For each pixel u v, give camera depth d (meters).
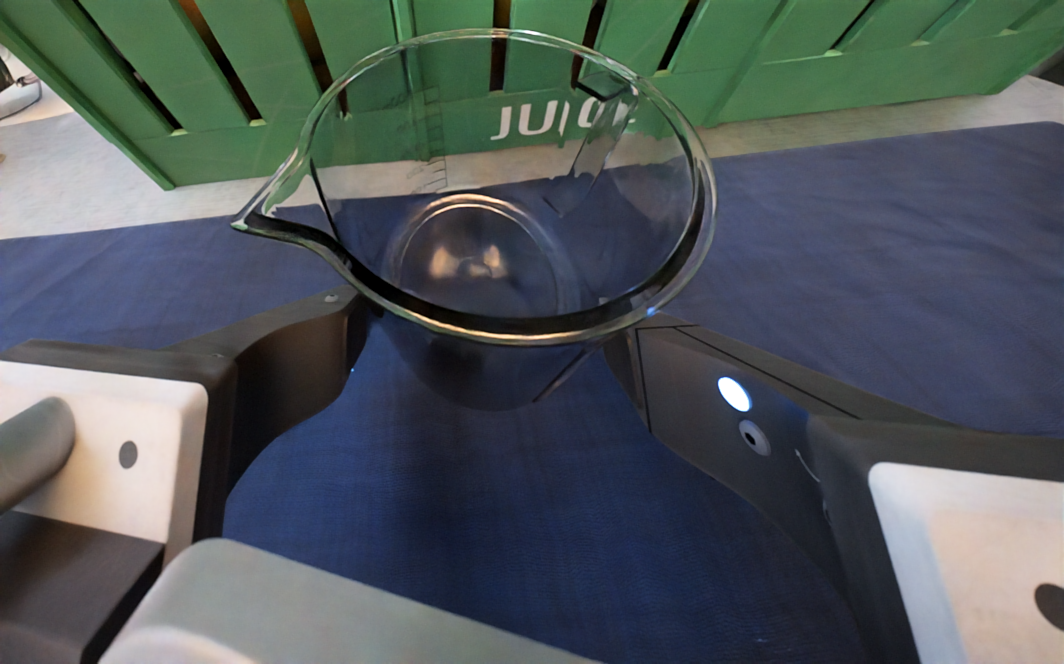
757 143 0.187
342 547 0.091
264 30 0.142
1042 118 0.179
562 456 0.100
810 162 0.172
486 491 0.096
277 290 0.150
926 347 0.111
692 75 0.174
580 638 0.078
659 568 0.084
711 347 0.067
